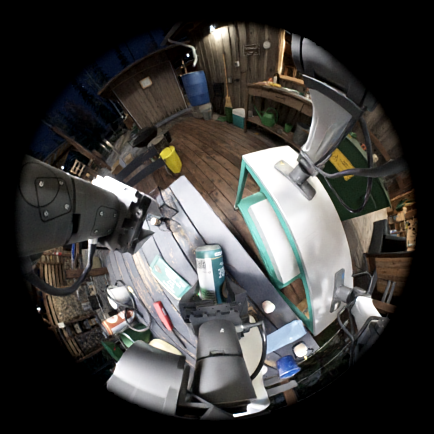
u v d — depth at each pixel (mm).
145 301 230
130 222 82
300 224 234
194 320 88
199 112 1568
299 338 104
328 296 140
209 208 274
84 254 1484
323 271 177
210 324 81
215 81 831
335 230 196
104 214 51
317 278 177
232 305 102
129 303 233
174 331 182
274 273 599
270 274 616
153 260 257
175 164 1100
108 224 58
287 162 291
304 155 144
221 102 1239
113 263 292
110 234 68
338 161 346
